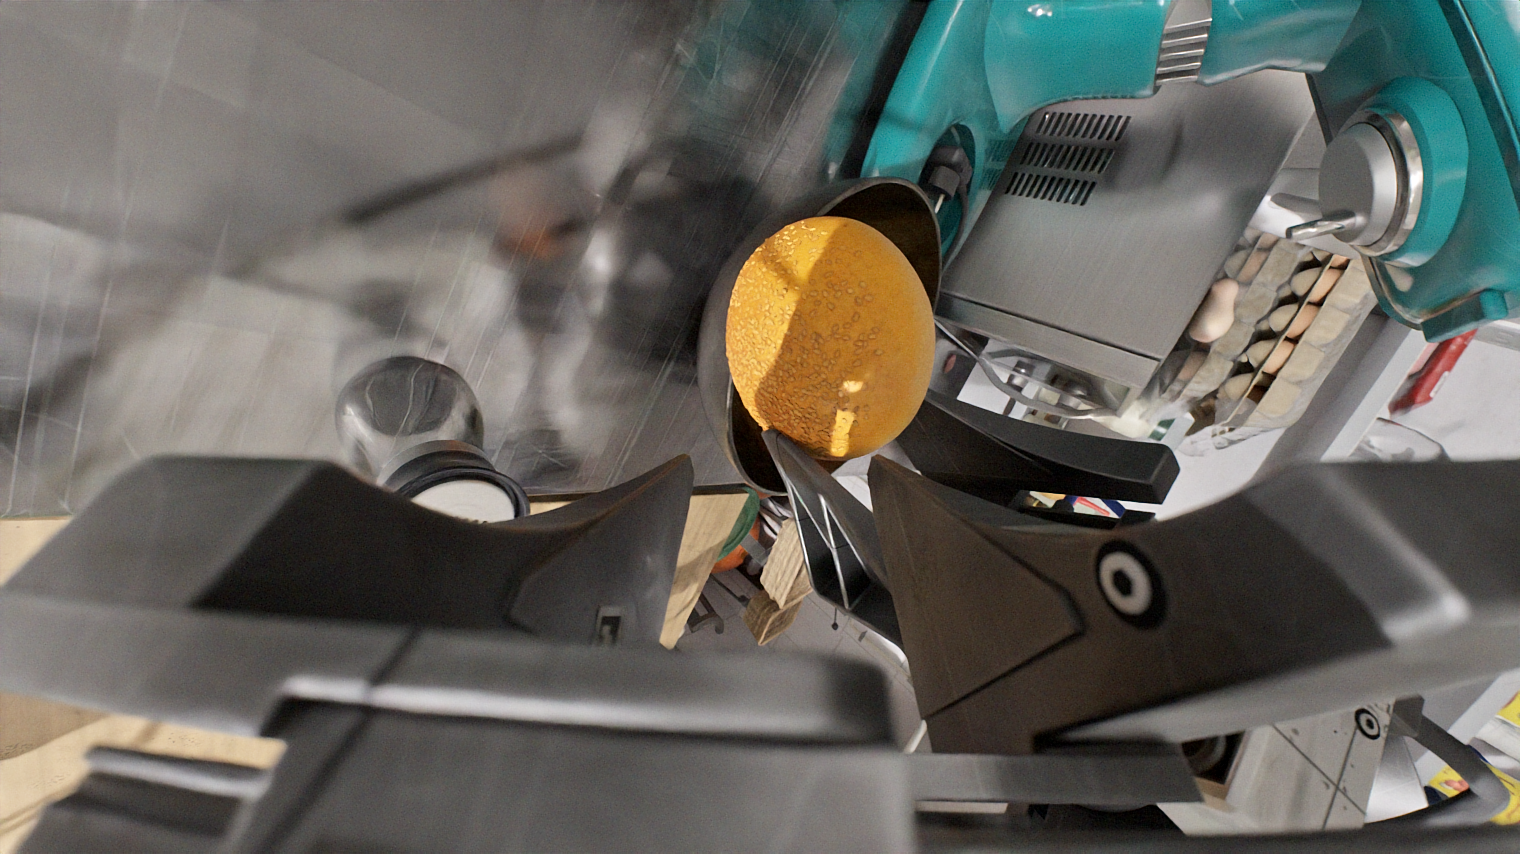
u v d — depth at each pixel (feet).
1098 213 1.546
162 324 0.533
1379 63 0.808
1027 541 0.184
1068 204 1.610
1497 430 2.227
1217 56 1.027
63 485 0.525
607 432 1.131
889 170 1.214
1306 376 1.557
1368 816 0.354
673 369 1.188
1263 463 2.866
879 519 0.417
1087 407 3.040
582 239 0.864
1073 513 0.543
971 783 0.173
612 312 0.984
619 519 0.273
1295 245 1.611
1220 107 1.345
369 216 0.631
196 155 0.491
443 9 0.580
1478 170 0.653
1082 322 1.554
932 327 0.483
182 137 0.477
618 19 0.730
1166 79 1.157
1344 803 0.243
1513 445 2.185
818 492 0.554
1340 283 1.503
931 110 1.172
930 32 1.131
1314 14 0.882
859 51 1.116
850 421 0.504
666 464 0.402
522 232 0.785
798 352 0.498
